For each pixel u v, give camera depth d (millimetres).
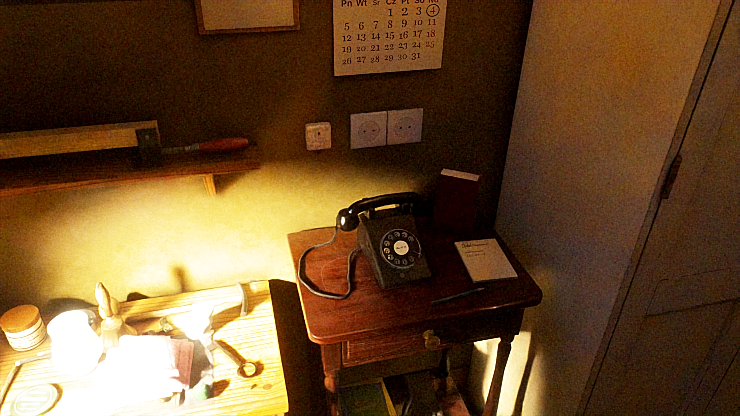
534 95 1208
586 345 1134
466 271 1211
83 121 1088
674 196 913
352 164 1296
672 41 820
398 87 1220
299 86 1161
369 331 1061
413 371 1763
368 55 1159
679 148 861
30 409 1051
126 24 1014
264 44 1097
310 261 1232
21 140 1019
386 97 1226
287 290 1451
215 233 1302
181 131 1149
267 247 1361
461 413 1572
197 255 1322
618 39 931
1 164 1092
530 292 1157
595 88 1005
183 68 1082
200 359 1169
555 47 1109
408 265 1156
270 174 1255
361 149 1281
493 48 1228
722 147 893
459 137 1332
